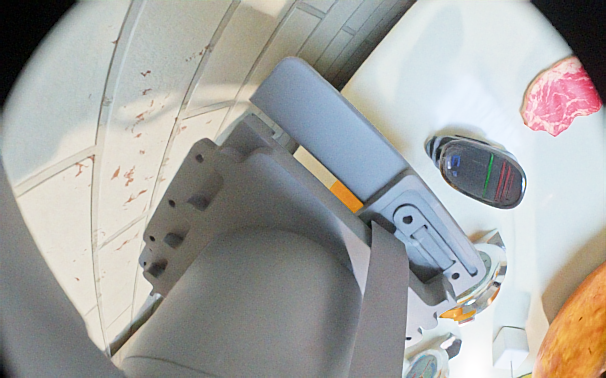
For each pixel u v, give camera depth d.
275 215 0.076
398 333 0.059
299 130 0.086
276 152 0.071
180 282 0.067
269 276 0.062
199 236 0.085
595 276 0.132
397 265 0.074
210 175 0.080
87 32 0.071
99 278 0.247
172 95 0.166
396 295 0.066
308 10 0.207
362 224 0.082
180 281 0.068
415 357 0.292
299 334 0.053
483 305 0.160
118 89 0.118
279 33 0.209
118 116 0.134
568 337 0.133
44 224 0.126
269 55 0.231
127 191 0.202
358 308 0.077
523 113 0.139
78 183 0.139
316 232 0.076
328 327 0.059
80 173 0.135
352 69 0.525
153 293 0.106
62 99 0.086
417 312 0.084
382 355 0.054
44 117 0.083
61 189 0.126
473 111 0.161
